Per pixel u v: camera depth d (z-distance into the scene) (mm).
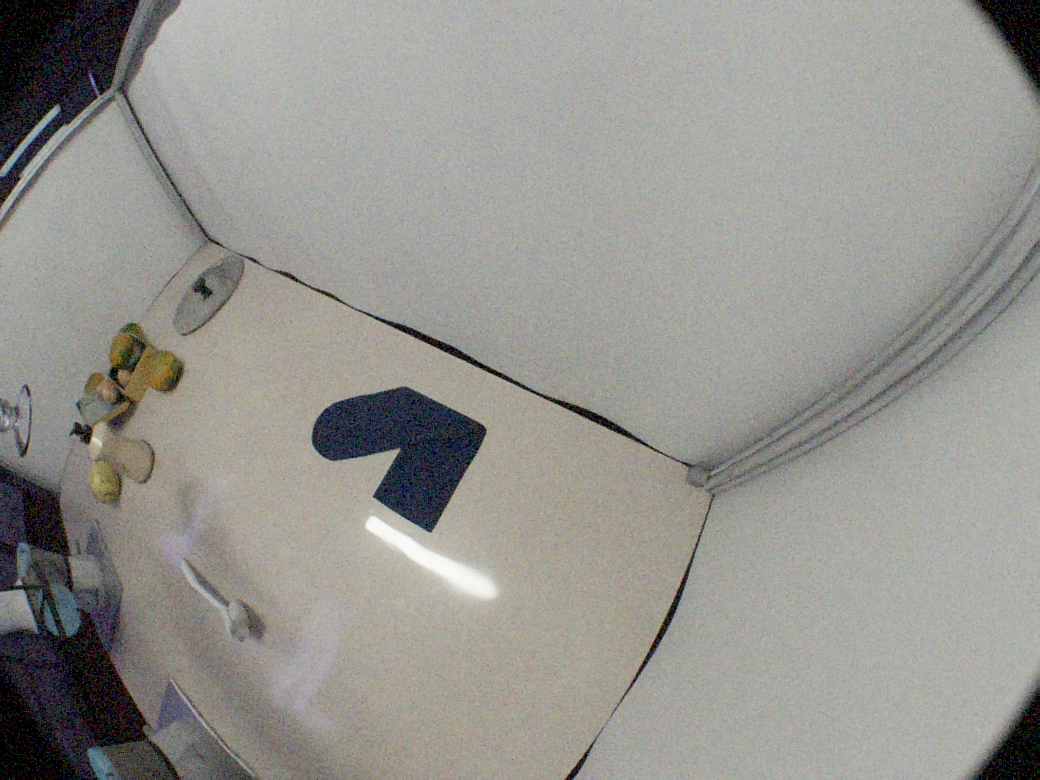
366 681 258
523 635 290
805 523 170
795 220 116
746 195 124
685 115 111
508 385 417
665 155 133
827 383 175
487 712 248
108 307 414
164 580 274
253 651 254
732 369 218
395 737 226
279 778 161
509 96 136
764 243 136
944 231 61
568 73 115
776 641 136
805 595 136
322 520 341
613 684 260
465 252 264
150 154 341
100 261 345
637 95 113
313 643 272
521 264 245
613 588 310
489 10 94
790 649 120
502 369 414
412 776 200
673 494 352
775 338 176
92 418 315
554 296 260
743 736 99
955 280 68
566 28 95
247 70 148
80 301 321
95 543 258
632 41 91
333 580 310
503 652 281
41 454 236
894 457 110
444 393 413
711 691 157
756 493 257
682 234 165
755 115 91
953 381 76
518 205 200
